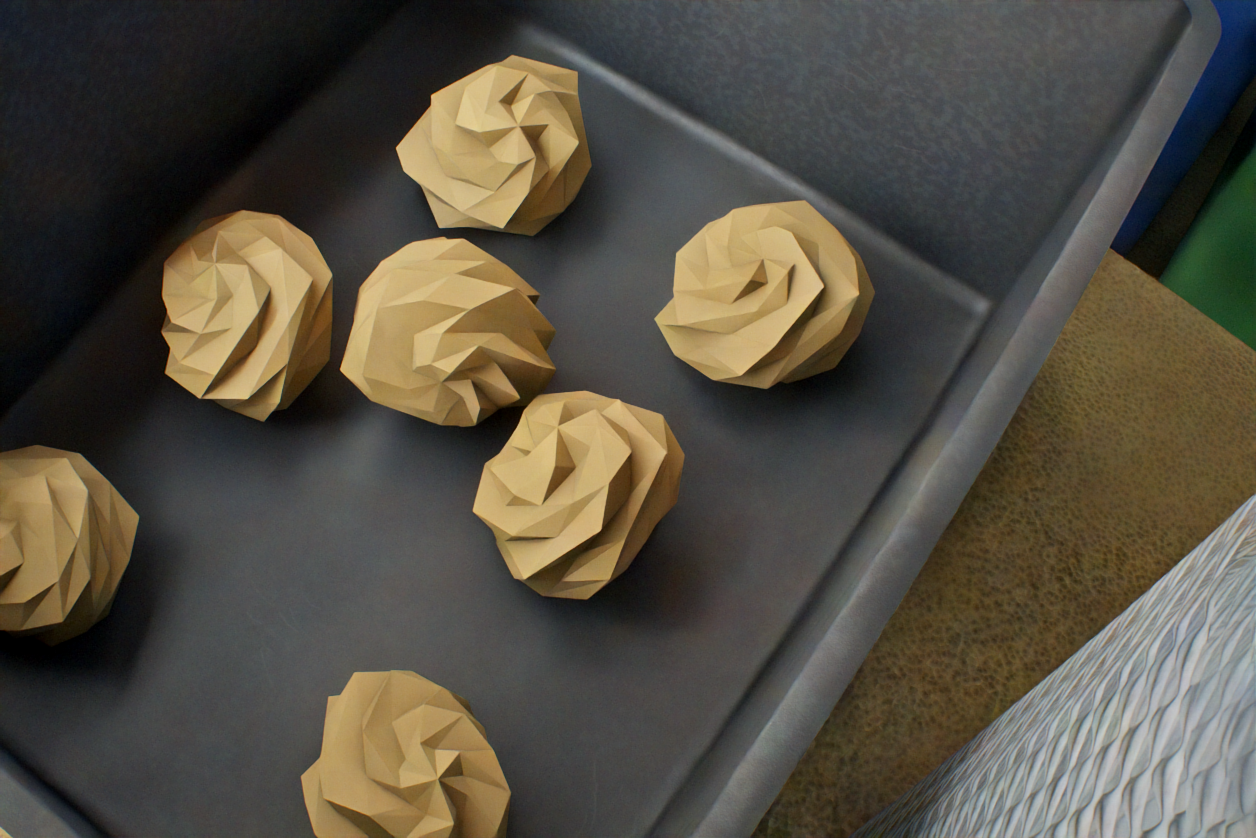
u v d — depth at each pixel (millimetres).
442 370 473
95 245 495
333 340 527
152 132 489
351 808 403
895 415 541
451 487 508
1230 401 569
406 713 424
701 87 571
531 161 516
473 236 553
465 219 534
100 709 457
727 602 501
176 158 512
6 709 452
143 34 452
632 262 556
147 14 448
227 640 474
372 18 581
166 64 473
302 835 448
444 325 472
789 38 525
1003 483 540
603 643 490
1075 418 556
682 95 581
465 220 535
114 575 450
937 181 536
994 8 462
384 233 549
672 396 533
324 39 557
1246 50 566
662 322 519
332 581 487
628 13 563
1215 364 576
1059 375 564
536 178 523
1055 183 502
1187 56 404
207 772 453
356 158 563
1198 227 673
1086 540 533
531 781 466
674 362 540
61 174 454
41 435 496
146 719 458
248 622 477
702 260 517
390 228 551
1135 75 447
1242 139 726
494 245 553
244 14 498
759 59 542
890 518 360
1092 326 576
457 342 472
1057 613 519
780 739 302
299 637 477
